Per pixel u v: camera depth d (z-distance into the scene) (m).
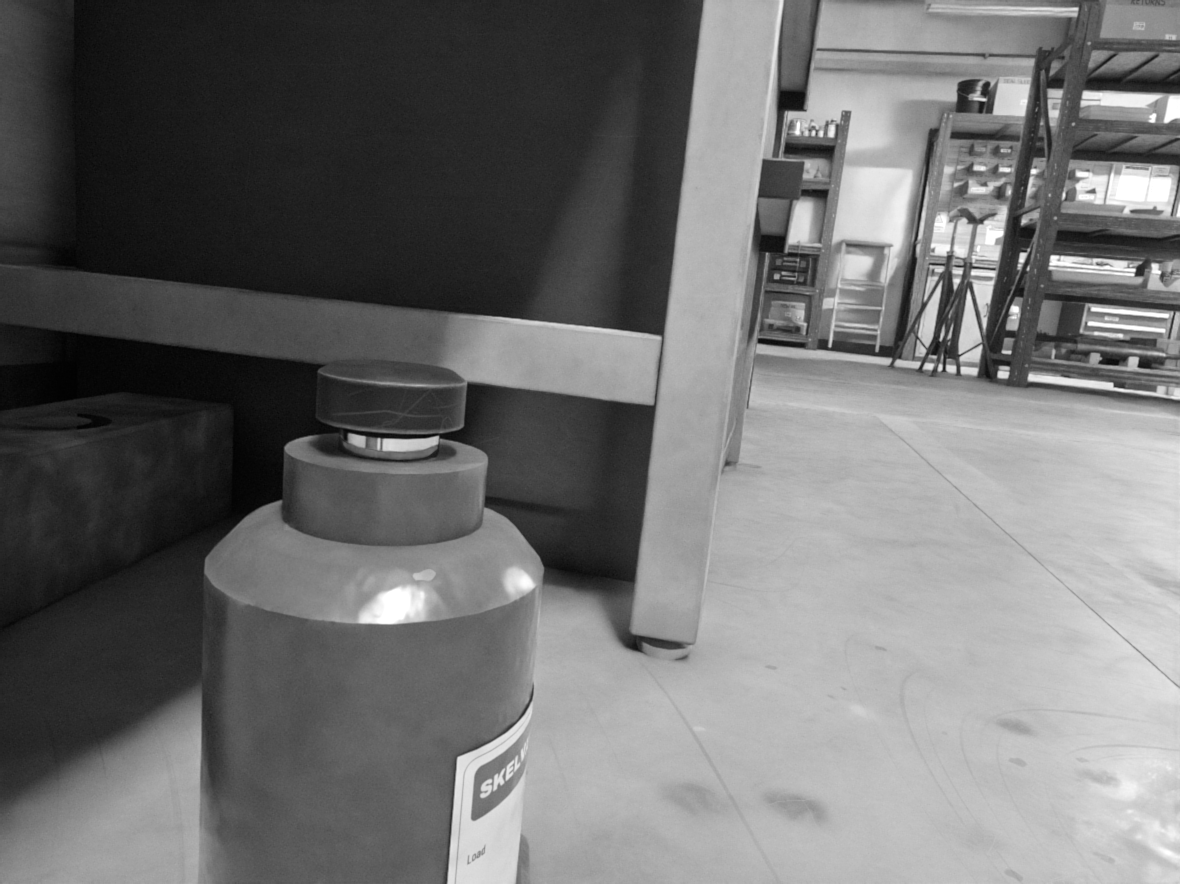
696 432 0.439
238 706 0.153
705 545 0.448
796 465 1.156
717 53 0.409
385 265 0.594
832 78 7.034
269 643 0.147
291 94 0.592
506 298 0.577
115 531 0.501
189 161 0.618
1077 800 0.363
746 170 0.414
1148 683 0.504
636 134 0.540
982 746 0.403
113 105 0.626
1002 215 6.803
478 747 0.162
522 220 0.566
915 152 6.970
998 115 6.241
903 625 0.561
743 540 0.734
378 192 0.587
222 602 0.153
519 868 0.253
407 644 0.148
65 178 0.704
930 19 6.798
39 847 0.270
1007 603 0.632
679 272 0.429
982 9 5.940
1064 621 0.604
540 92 0.550
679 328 0.433
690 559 0.451
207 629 0.160
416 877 0.159
